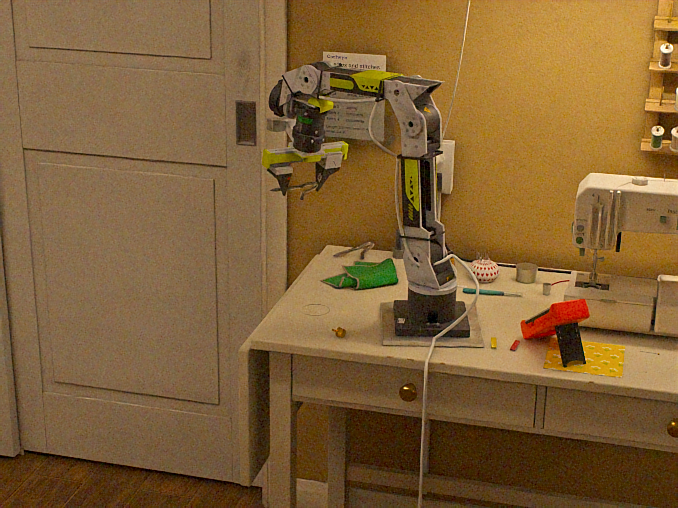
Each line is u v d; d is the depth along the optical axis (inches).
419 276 89.80
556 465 111.57
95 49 112.07
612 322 90.57
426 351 87.87
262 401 94.86
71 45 112.57
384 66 101.60
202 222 115.33
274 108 94.00
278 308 94.99
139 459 126.69
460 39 100.43
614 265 103.63
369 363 87.61
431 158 88.92
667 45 94.06
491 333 91.06
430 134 88.38
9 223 120.89
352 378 89.73
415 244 89.44
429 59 101.68
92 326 122.62
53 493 122.98
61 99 114.68
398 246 105.64
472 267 100.74
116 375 123.90
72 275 121.15
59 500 121.76
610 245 90.11
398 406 89.53
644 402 84.37
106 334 122.51
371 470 113.24
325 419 116.30
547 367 85.54
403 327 89.47
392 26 101.54
